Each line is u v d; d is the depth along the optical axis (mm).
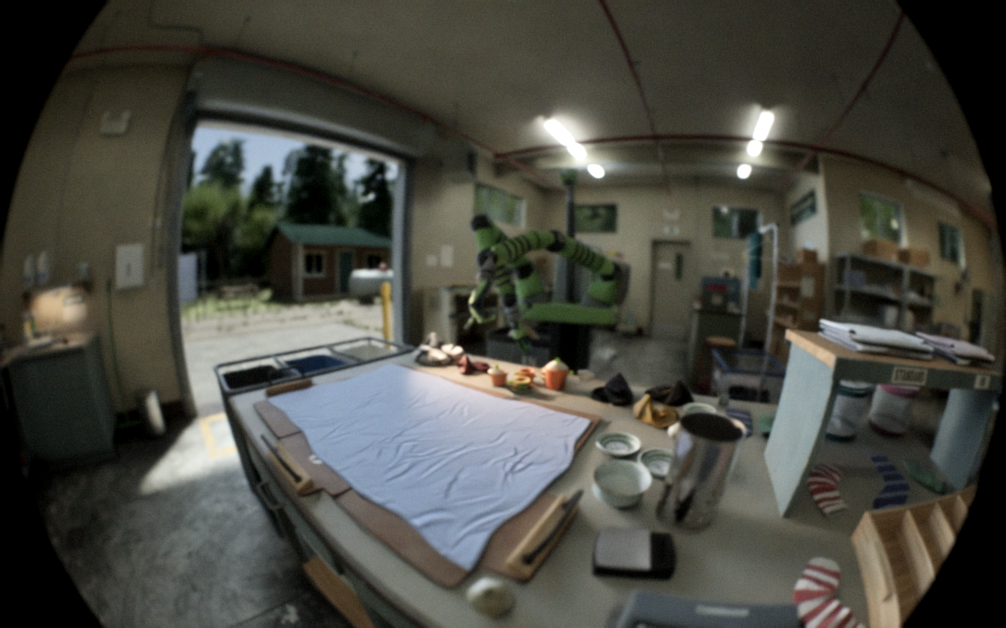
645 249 6179
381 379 971
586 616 232
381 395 842
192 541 701
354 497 415
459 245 4929
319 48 1789
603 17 1598
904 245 1704
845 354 257
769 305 4820
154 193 1340
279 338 5007
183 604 346
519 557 312
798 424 353
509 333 2853
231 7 819
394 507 406
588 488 482
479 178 5173
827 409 268
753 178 4270
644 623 170
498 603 239
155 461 1064
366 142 3092
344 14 1440
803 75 1292
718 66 1794
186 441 1440
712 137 2639
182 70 1108
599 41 1924
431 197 4284
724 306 2961
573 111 3348
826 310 2762
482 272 1081
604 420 747
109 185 877
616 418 755
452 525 382
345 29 1631
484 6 1587
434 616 232
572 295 1719
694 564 276
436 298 4157
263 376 1187
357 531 350
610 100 2949
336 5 1308
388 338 4482
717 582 232
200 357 3348
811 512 276
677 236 5767
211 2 635
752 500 366
